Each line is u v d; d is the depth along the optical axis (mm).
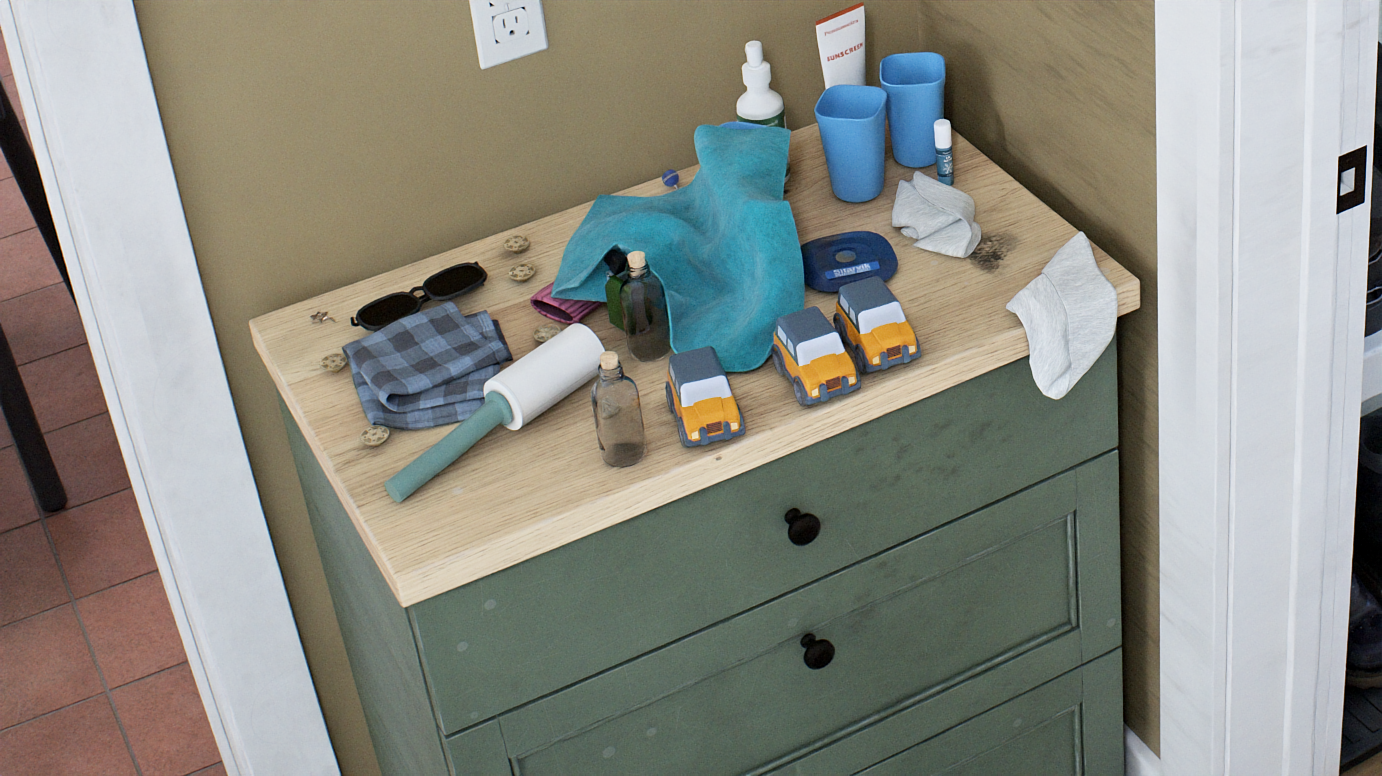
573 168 2223
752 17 2274
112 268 1964
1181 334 2059
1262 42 1889
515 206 2201
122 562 2992
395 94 2083
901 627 2118
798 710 2085
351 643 2197
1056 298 2034
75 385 3356
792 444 1911
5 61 4299
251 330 2052
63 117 1887
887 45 2381
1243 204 1950
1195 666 2223
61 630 2868
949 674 2181
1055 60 2156
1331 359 2097
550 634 1875
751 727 2060
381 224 2125
